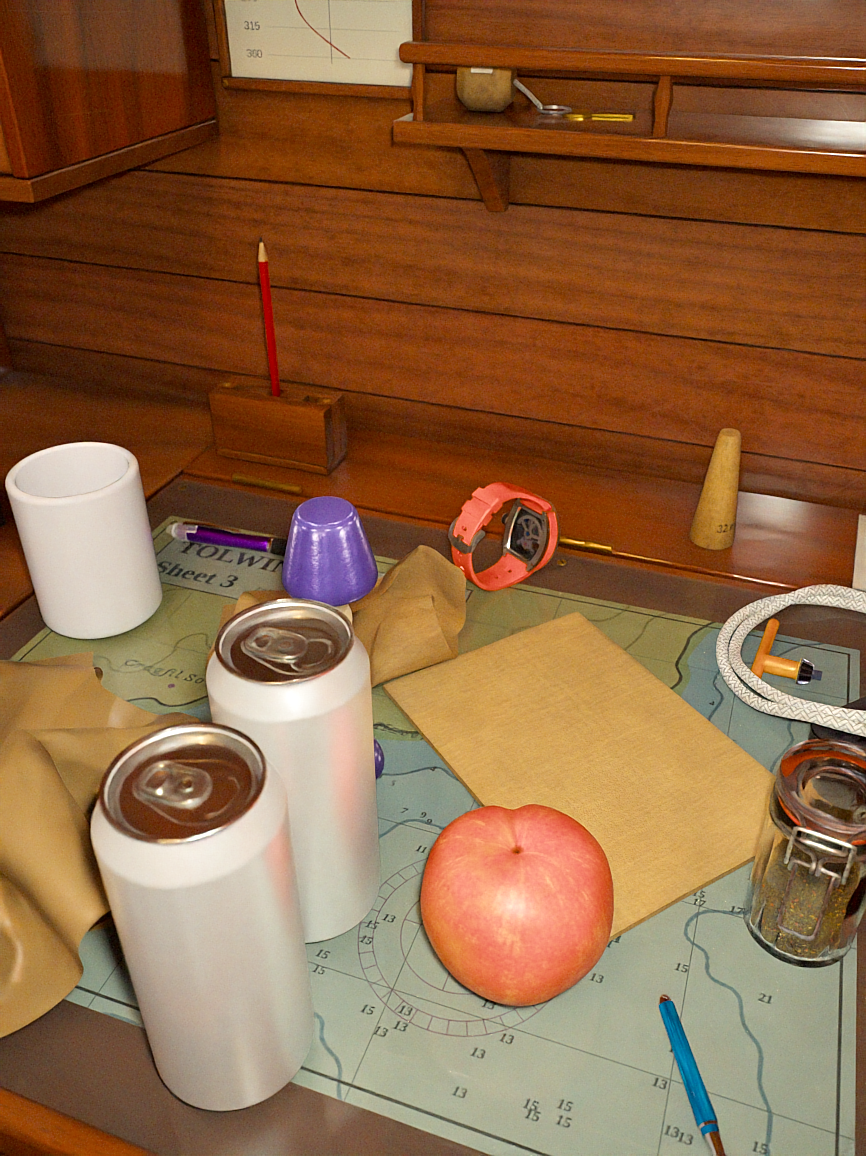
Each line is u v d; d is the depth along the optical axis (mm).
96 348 989
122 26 688
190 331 938
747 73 580
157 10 719
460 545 663
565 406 842
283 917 355
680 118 668
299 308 883
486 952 401
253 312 902
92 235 920
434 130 661
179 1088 390
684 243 738
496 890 402
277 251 861
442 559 648
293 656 394
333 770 402
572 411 842
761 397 778
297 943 375
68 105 655
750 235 719
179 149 775
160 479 841
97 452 654
